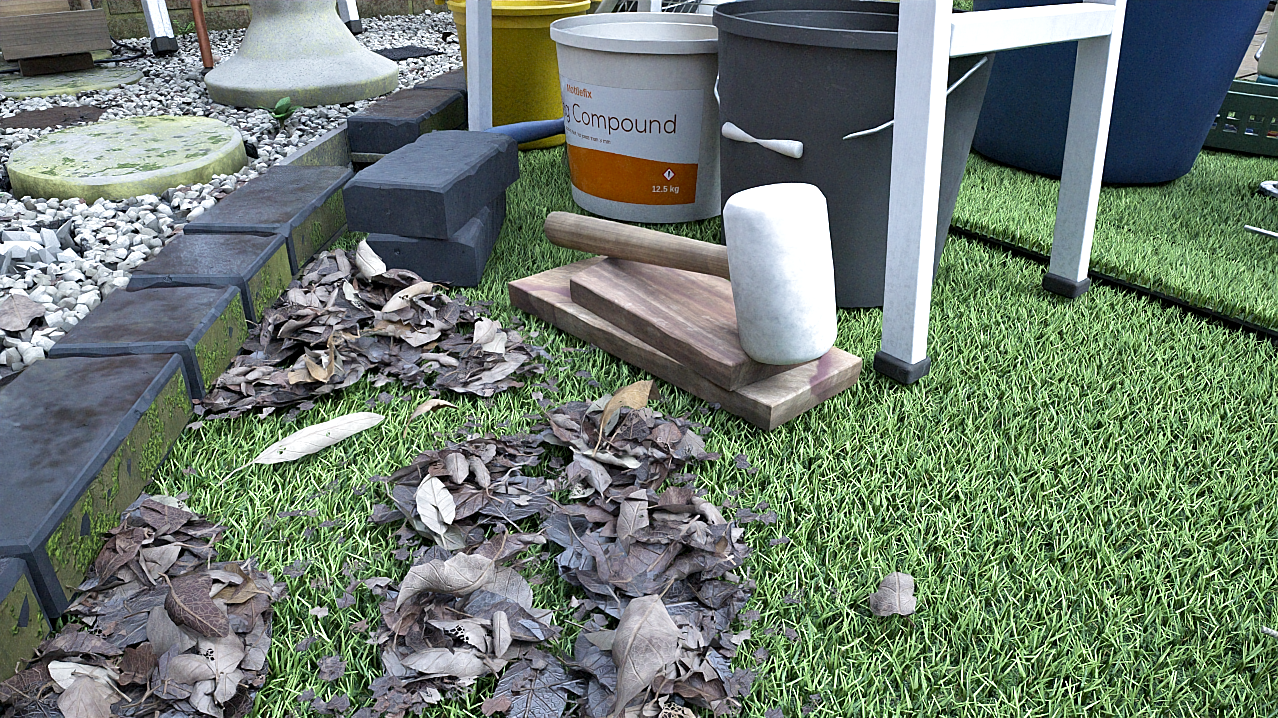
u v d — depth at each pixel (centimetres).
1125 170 111.6
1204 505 51.8
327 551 48.2
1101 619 45.3
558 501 53.9
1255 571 47.5
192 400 59.8
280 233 77.1
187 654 37.5
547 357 66.6
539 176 115.0
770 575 48.2
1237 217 104.0
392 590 43.3
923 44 54.8
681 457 54.6
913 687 40.0
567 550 46.7
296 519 51.2
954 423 61.5
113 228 80.9
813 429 60.1
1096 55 70.8
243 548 48.3
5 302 63.3
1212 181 119.8
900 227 60.6
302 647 40.3
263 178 89.5
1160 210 104.9
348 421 56.5
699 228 93.8
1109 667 41.6
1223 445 57.9
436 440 54.4
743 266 54.1
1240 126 129.2
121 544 43.4
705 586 44.0
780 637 42.7
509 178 90.1
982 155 128.3
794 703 39.7
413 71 152.8
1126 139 109.1
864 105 66.5
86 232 78.7
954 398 63.3
